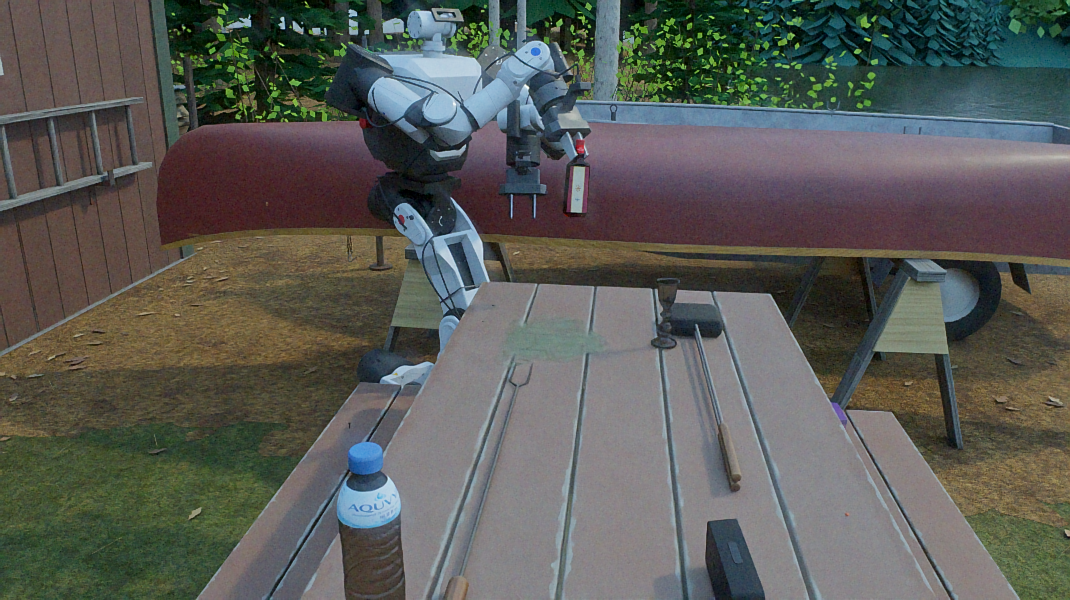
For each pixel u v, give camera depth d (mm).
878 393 3095
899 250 2526
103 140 3997
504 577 903
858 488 1088
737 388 1398
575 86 1730
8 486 2370
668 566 924
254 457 2570
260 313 3889
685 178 2504
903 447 1804
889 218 2504
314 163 2803
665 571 915
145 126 4355
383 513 756
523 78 1778
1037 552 2123
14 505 2275
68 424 2760
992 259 2568
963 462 2584
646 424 1263
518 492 1073
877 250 2517
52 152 3544
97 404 2914
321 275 4507
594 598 870
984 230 2547
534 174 1986
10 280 3405
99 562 2039
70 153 3753
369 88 1829
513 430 1241
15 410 2853
